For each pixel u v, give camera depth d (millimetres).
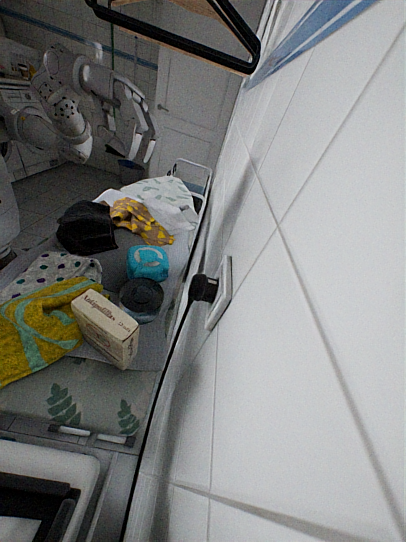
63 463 203
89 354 326
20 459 196
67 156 457
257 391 116
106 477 244
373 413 55
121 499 762
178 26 1809
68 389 287
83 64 284
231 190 467
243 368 142
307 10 246
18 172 2099
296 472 74
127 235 583
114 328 240
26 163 2174
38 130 431
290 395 88
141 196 797
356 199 83
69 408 272
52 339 277
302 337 91
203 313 369
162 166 2649
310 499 66
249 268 189
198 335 356
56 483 174
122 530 289
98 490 243
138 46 2056
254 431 107
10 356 284
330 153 111
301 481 71
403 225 61
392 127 75
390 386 53
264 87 414
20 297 302
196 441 199
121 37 2028
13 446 205
